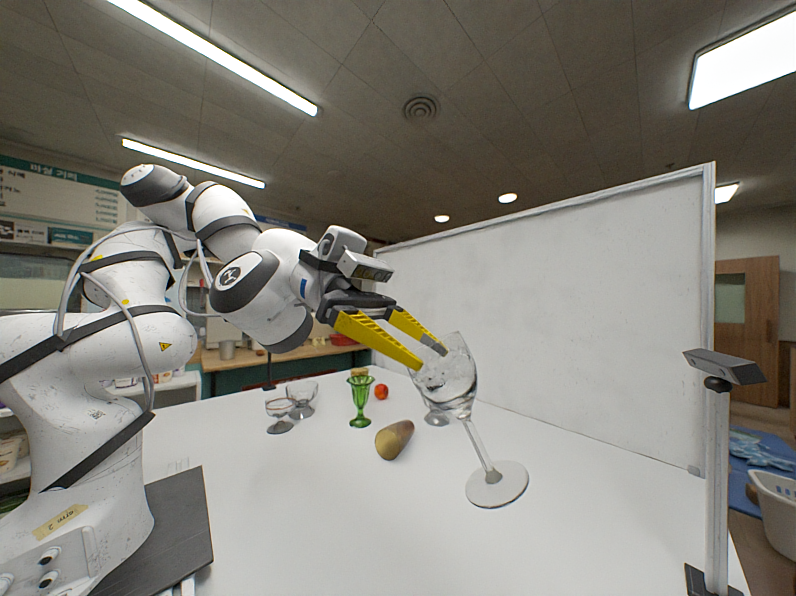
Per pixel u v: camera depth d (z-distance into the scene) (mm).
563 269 890
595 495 572
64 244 2241
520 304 1003
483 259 1128
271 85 1511
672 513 525
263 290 329
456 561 421
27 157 2198
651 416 723
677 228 688
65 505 336
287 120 1856
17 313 1080
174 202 494
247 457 692
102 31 1259
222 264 3075
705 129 1884
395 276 1595
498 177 2639
